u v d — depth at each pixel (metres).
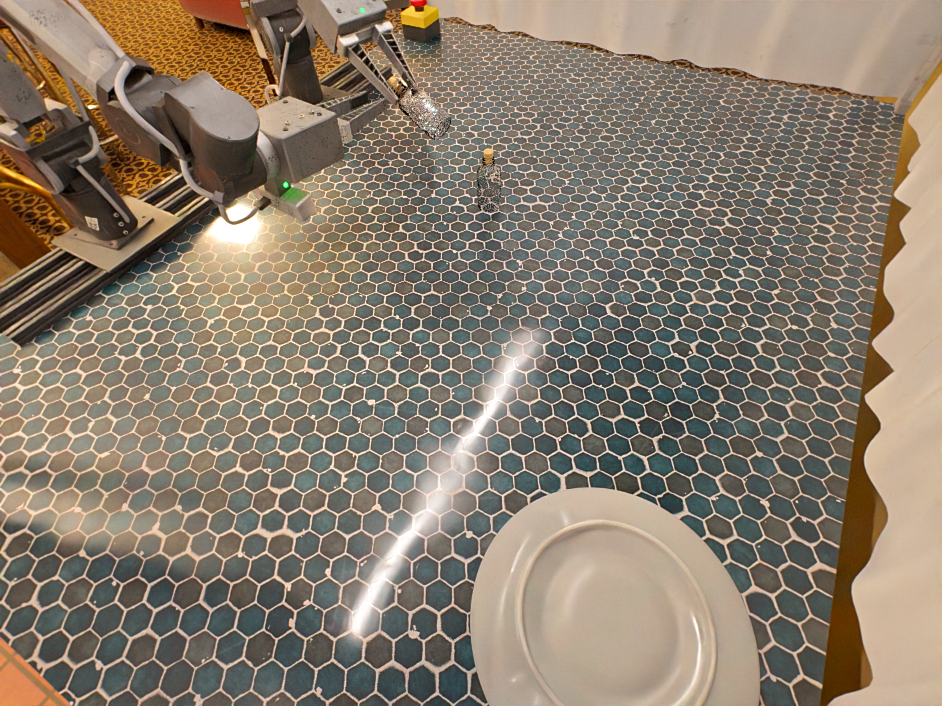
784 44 1.003
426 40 1.223
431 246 0.785
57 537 0.532
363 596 0.485
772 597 0.472
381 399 0.618
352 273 0.755
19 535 0.535
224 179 0.516
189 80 0.459
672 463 0.554
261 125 0.553
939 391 0.475
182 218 0.818
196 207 0.833
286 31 0.896
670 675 0.429
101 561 0.515
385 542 0.514
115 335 0.697
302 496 0.547
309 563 0.505
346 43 0.665
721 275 0.724
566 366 0.638
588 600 0.455
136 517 0.541
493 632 0.446
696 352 0.644
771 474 0.543
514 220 0.816
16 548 0.527
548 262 0.754
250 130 0.472
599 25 1.149
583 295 0.711
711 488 0.536
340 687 0.442
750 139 0.926
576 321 0.682
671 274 0.729
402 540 0.515
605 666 0.426
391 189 0.879
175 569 0.507
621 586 0.461
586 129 0.971
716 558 0.484
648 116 0.989
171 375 0.653
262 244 0.802
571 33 1.191
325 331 0.688
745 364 0.630
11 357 0.680
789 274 0.720
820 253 0.742
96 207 0.728
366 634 0.466
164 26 3.465
